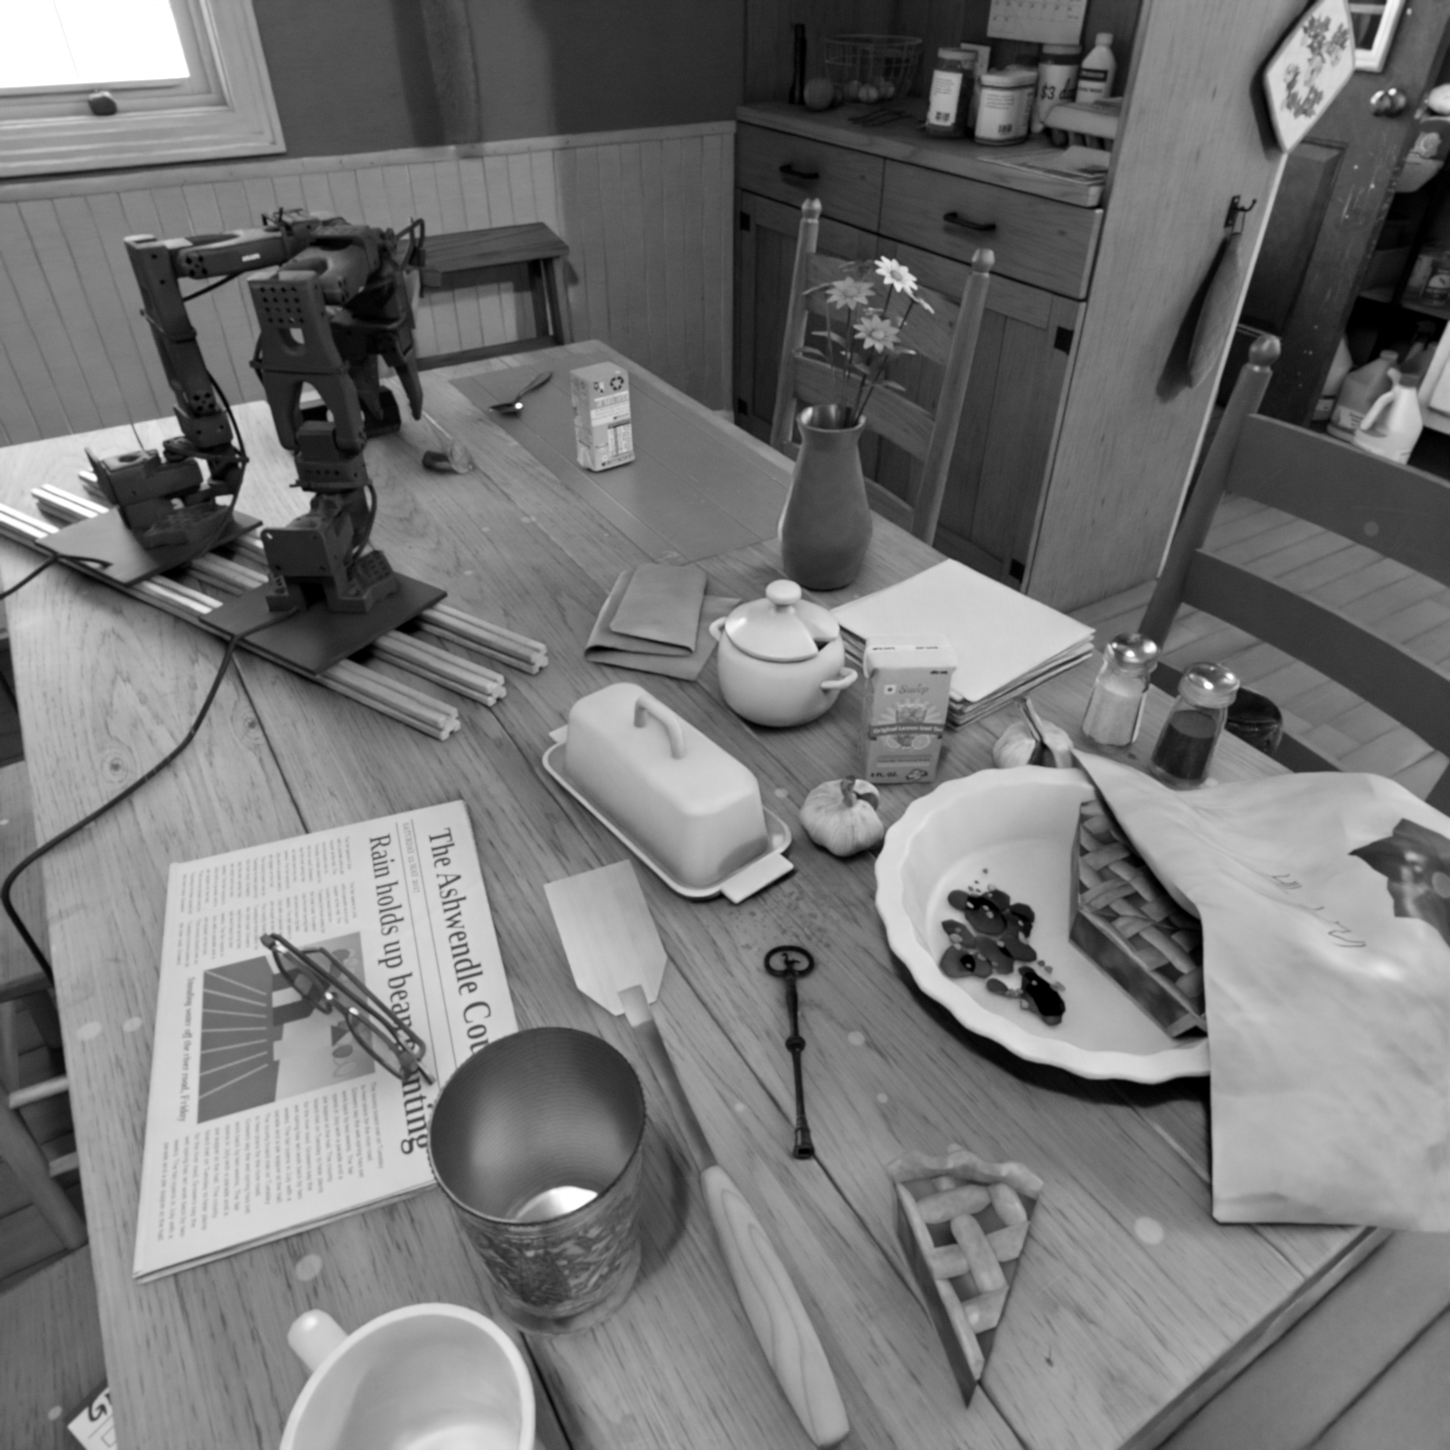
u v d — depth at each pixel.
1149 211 1.834
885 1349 0.455
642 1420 0.433
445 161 2.261
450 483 1.147
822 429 0.873
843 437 0.877
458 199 2.316
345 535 0.887
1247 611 1.026
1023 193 1.893
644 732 0.697
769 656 0.751
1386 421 2.866
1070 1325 0.463
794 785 0.750
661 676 0.857
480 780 0.753
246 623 0.868
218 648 0.887
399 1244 0.489
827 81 2.389
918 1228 0.464
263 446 1.224
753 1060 0.569
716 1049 0.575
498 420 1.289
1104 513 2.246
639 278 2.643
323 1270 0.480
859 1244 0.491
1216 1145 0.500
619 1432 0.429
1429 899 0.564
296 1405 0.350
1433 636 2.311
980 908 0.646
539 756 0.775
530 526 1.067
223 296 2.172
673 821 0.652
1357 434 2.923
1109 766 0.686
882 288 1.349
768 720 0.781
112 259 2.037
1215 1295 0.473
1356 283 2.924
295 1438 0.344
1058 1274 0.480
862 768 0.760
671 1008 0.596
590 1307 0.451
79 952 0.626
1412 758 1.973
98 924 0.644
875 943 0.635
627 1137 0.457
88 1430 0.690
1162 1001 0.572
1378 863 0.576
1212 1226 0.498
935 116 2.101
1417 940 0.534
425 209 2.290
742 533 1.055
